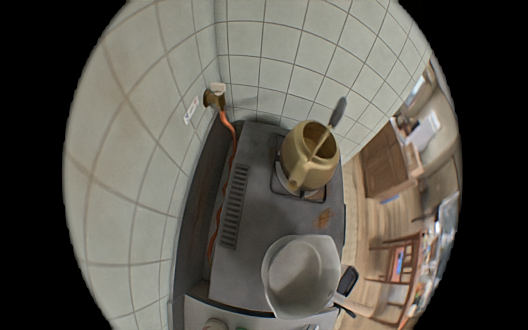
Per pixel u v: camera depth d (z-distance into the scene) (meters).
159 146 0.177
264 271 0.304
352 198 1.270
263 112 0.475
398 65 0.128
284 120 0.490
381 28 0.082
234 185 0.379
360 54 0.188
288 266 0.282
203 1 0.111
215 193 0.521
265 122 0.520
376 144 1.148
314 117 0.441
